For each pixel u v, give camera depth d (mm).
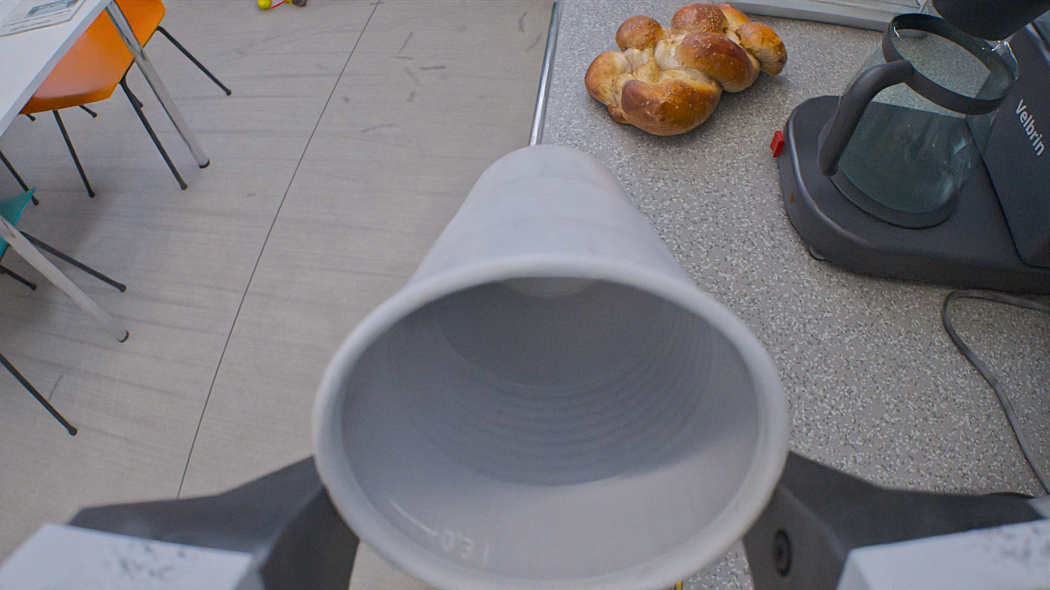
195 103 2050
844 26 654
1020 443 386
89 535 71
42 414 1436
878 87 353
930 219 442
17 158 2027
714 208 517
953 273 441
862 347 442
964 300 456
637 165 545
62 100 1454
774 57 555
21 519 1281
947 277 447
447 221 1677
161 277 1647
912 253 432
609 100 566
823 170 425
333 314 1548
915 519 74
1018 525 69
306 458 112
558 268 77
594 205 117
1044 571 58
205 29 2322
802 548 82
